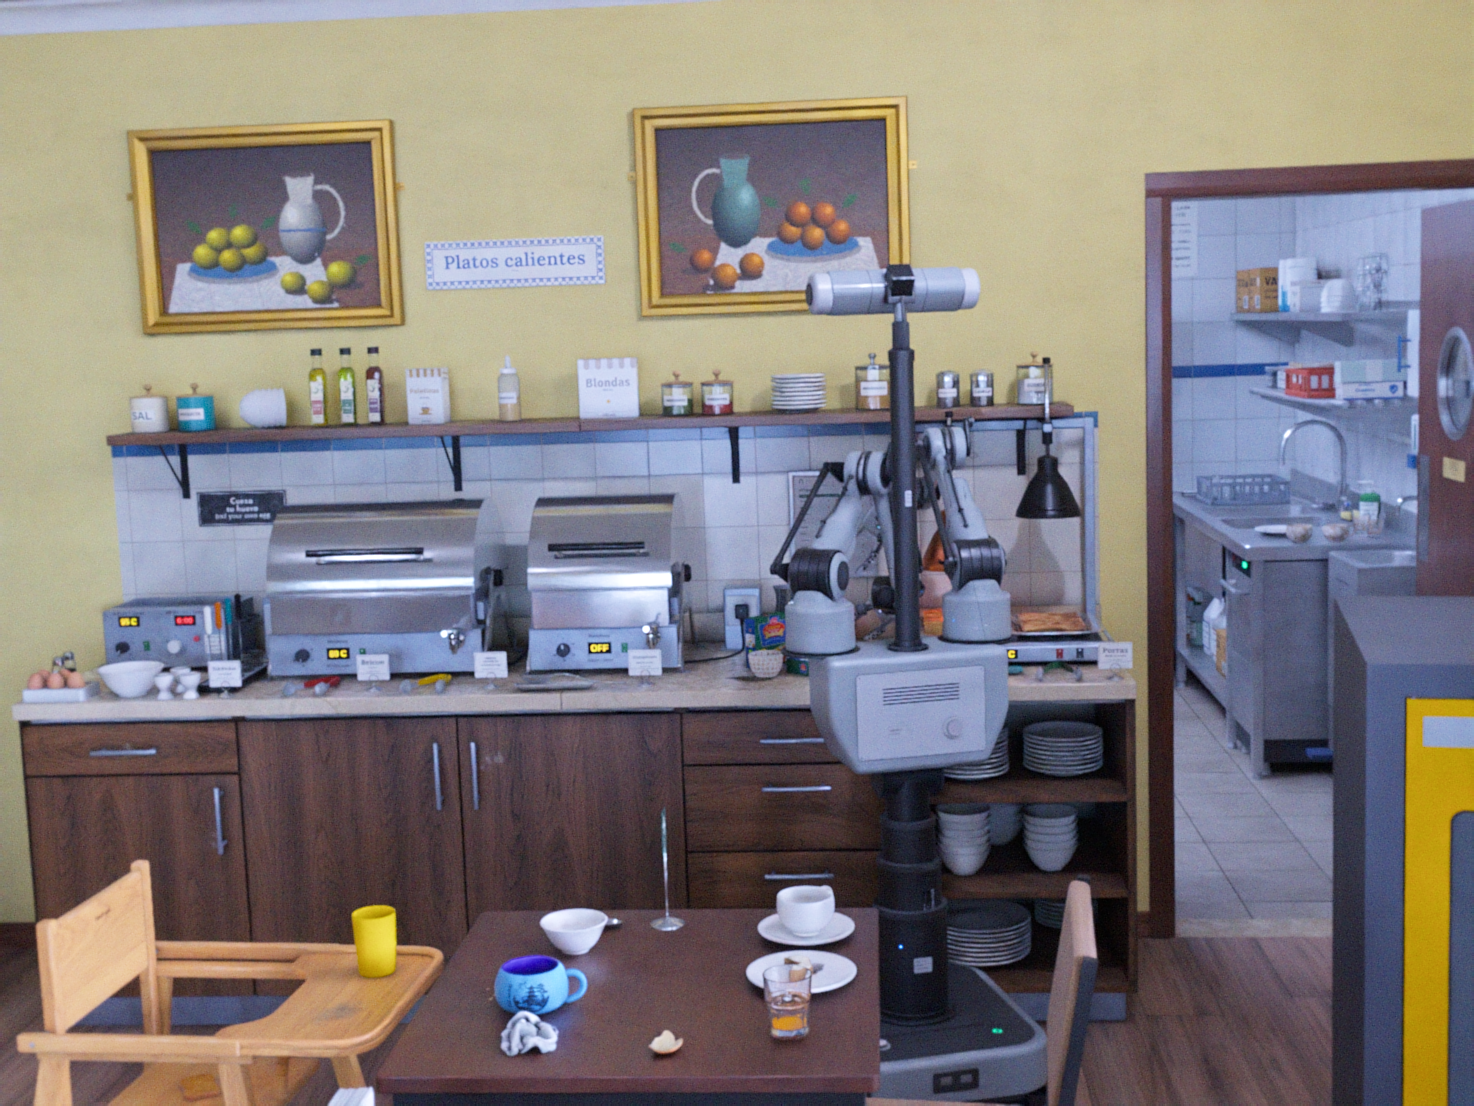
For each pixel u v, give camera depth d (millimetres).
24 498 5176
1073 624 4592
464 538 4618
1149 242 4828
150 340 5087
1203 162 4802
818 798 4411
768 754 4407
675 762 4428
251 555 5141
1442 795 2503
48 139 5036
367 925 2913
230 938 4577
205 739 4514
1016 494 4949
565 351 5000
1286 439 7453
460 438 5048
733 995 2740
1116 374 4891
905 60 4828
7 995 4961
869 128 4850
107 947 2911
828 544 3853
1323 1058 4237
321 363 5058
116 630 4871
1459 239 5399
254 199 5004
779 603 4851
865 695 3759
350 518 4694
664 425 4764
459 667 4635
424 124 4949
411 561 4607
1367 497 6973
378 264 5001
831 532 3878
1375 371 6562
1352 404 6625
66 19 4974
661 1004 2715
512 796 4471
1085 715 4977
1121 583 4964
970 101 4828
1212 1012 4532
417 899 4525
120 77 4998
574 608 4570
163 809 4547
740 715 4400
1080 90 4803
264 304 5040
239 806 4530
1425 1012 2548
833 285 3728
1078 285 4869
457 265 4986
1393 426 6574
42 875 4595
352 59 4941
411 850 4510
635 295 4965
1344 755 2883
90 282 5079
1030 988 4432
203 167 5004
